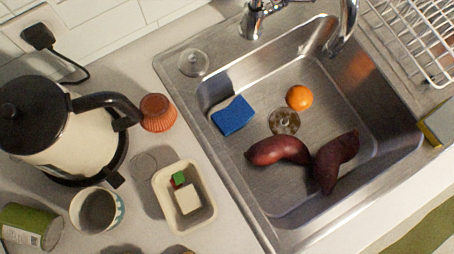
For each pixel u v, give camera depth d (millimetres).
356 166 838
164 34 729
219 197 645
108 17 611
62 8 529
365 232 636
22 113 447
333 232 634
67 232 622
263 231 629
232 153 839
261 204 810
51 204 634
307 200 812
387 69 719
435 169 669
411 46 742
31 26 510
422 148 677
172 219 607
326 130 860
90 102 472
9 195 636
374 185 656
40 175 647
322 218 638
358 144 788
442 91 717
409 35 749
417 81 721
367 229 637
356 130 774
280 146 766
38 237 558
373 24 753
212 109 867
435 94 714
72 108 460
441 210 1527
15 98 453
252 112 839
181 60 704
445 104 667
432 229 1505
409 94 706
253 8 641
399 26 754
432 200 1538
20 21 489
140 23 681
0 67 565
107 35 656
